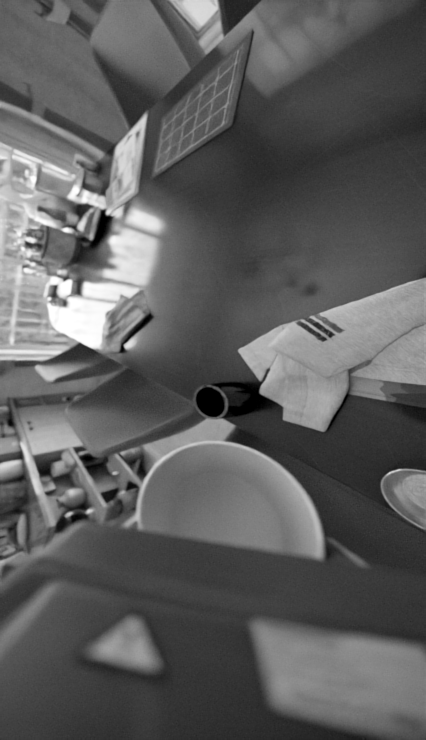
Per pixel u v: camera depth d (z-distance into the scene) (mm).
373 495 317
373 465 318
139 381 1184
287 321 415
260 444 709
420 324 289
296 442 393
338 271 361
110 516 1405
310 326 362
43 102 1611
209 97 584
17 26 1464
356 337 327
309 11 414
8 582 55
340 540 497
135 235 826
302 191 407
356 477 331
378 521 513
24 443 1640
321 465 364
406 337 297
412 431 292
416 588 54
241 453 135
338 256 362
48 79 1725
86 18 1276
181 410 981
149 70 1028
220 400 490
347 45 367
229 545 67
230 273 512
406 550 464
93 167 1088
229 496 170
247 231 485
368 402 326
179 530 157
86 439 806
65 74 1734
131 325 794
